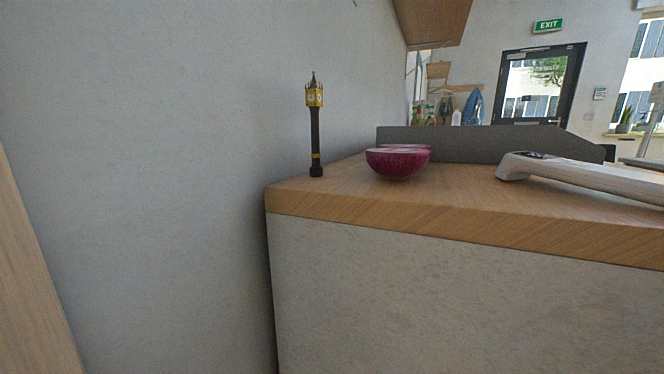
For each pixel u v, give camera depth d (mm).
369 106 709
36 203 123
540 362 199
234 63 232
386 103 942
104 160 147
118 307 161
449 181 283
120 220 157
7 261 109
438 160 438
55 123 126
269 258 290
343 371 289
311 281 273
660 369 169
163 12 169
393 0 847
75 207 137
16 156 115
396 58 1052
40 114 121
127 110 155
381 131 461
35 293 117
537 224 176
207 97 208
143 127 165
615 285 167
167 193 184
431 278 217
